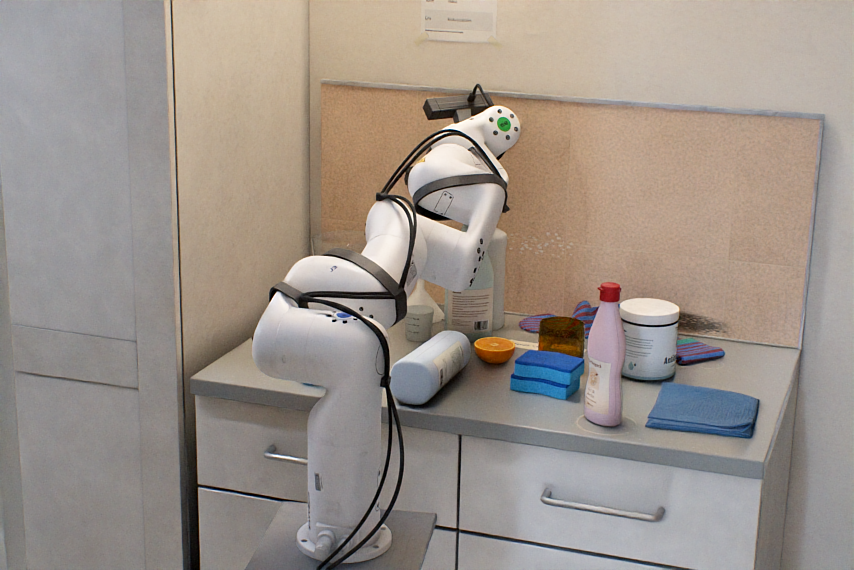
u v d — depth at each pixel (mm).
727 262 2618
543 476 2256
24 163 2429
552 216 2707
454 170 2102
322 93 2799
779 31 2495
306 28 2771
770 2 2488
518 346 2597
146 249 2389
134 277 2412
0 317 839
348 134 2803
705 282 2641
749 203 2576
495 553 2321
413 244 1895
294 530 1939
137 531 2552
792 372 2493
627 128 2615
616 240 2677
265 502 2444
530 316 2771
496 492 2291
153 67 2296
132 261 2408
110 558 2588
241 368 2460
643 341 2407
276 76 2669
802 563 2735
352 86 2774
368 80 2775
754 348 2613
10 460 865
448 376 2357
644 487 2204
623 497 2220
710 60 2548
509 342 2522
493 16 2657
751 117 2536
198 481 2479
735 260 2612
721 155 2571
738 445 2171
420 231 1977
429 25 2703
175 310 2406
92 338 2473
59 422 2547
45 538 2627
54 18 2336
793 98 2517
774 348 2615
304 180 2843
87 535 2592
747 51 2522
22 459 2597
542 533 2283
